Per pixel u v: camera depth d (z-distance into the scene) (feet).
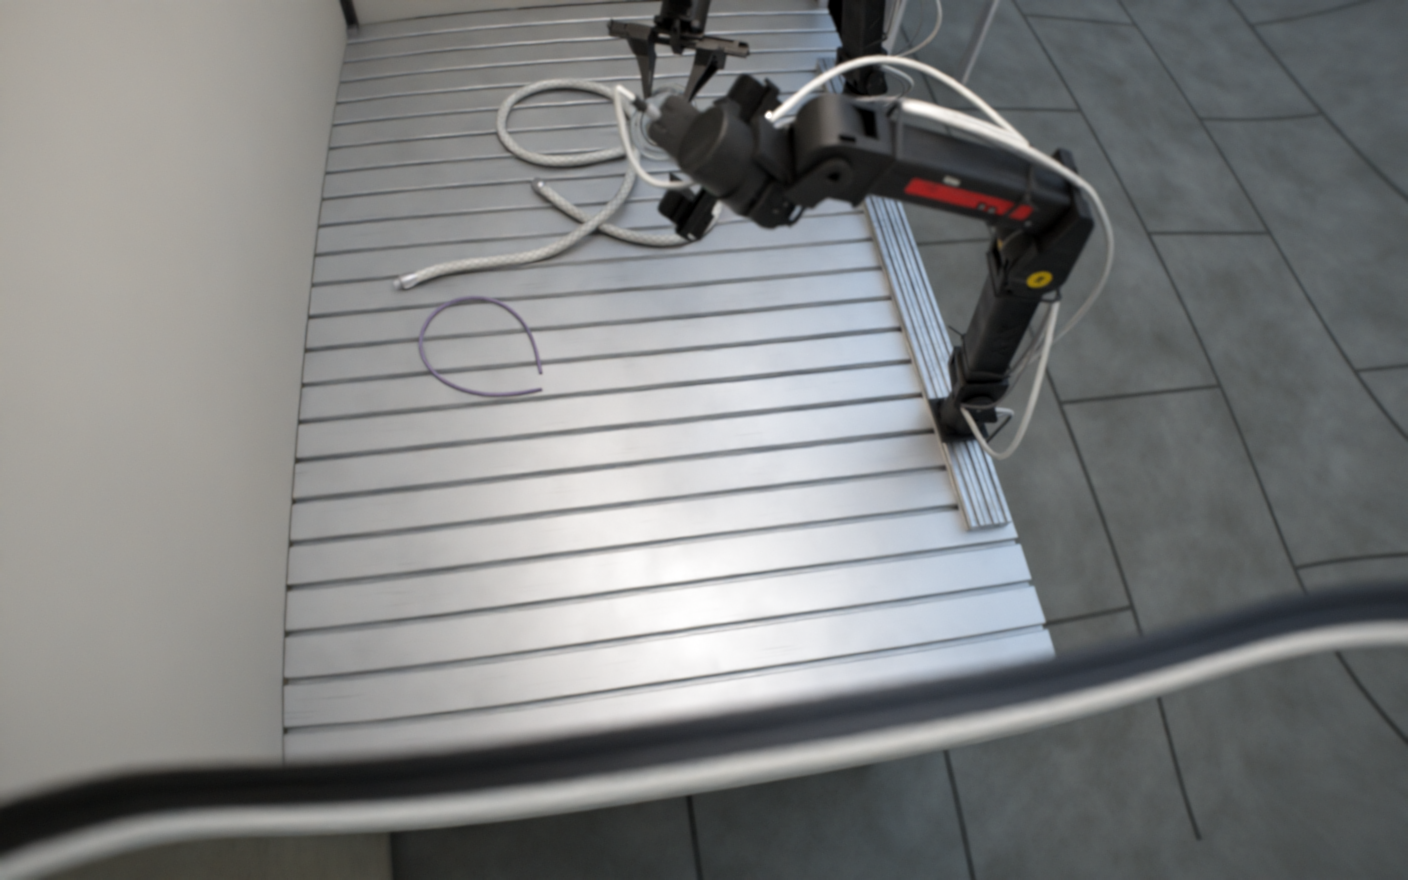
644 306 3.807
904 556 3.339
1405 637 1.071
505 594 3.119
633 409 3.541
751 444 3.496
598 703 2.952
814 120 2.038
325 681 2.955
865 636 3.132
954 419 3.400
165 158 2.307
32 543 1.582
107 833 0.855
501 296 3.781
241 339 2.887
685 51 4.687
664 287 3.900
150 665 1.975
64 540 1.680
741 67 4.650
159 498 2.165
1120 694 1.013
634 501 3.341
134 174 2.113
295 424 3.377
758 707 0.983
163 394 2.250
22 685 1.534
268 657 2.806
